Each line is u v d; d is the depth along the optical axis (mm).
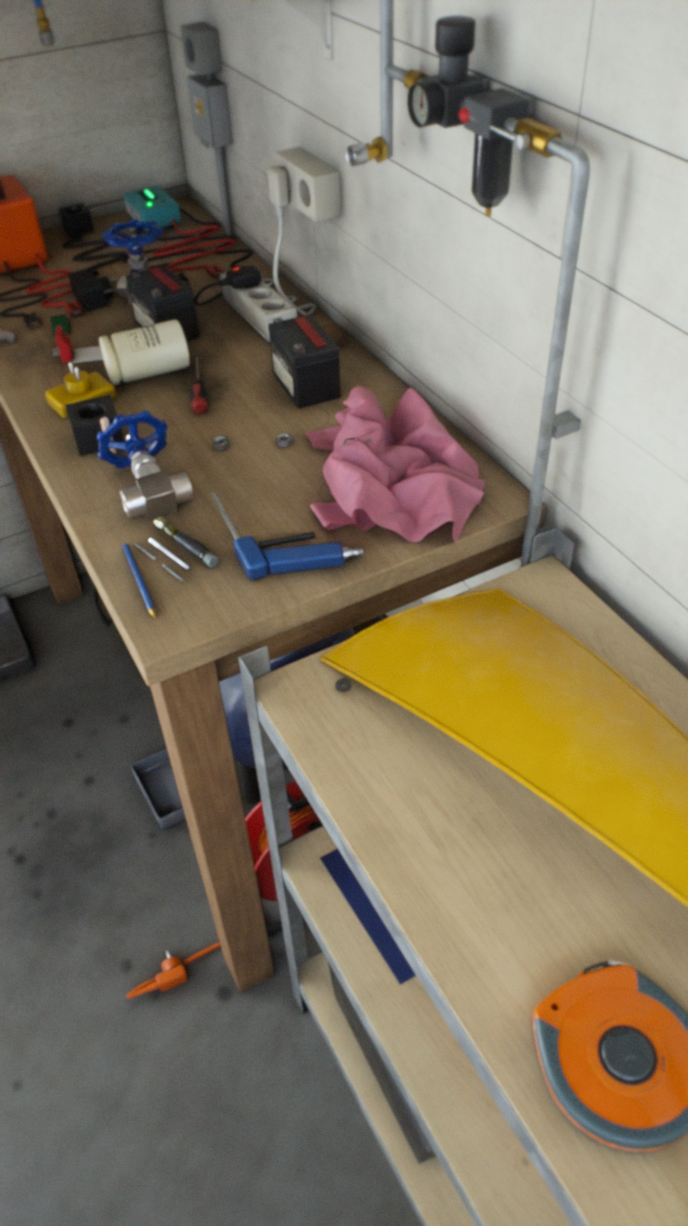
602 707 939
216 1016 1644
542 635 1044
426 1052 1109
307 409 1378
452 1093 1075
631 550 1079
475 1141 1038
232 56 1552
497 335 1163
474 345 1217
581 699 947
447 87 970
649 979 776
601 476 1079
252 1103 1539
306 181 1379
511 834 906
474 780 952
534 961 816
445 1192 1332
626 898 854
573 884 866
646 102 825
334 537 1169
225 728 1180
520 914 847
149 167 1917
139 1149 1495
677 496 976
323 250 1512
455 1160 1025
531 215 1022
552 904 853
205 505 1225
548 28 897
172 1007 1658
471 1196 1000
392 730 1002
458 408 1312
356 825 920
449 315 1245
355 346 1504
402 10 1092
